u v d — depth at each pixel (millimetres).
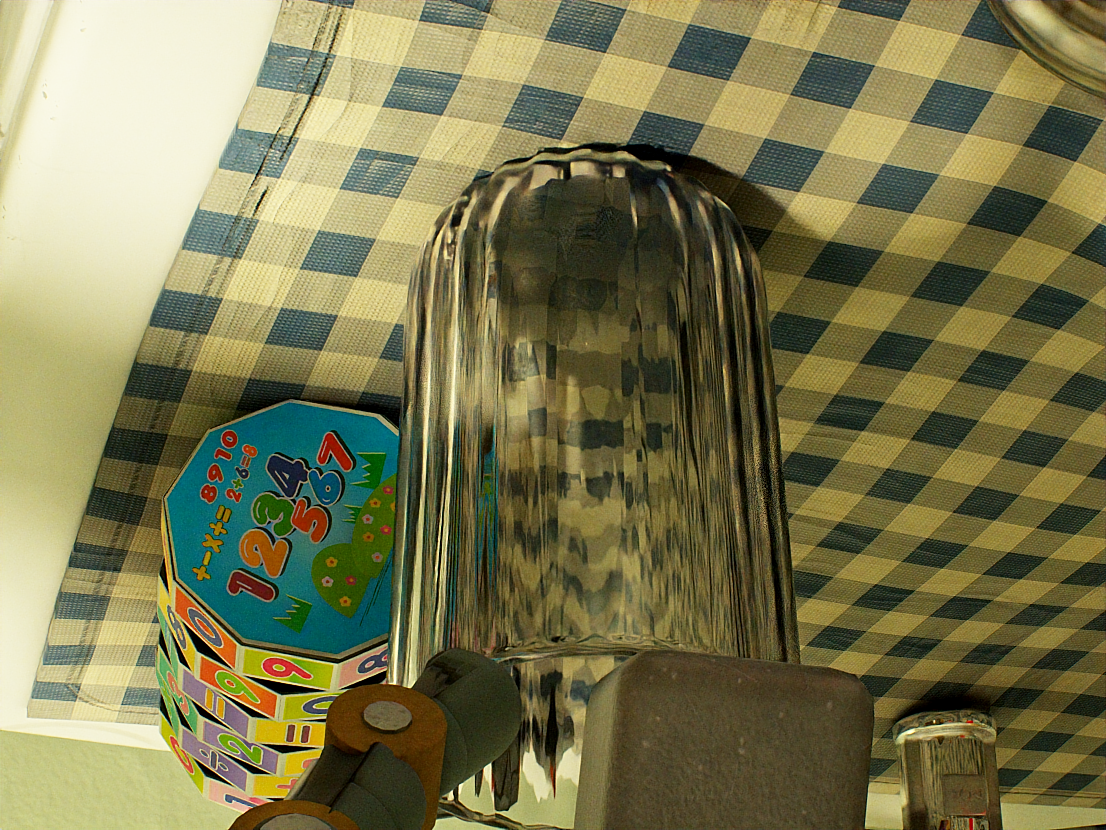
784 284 402
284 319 400
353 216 375
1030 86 358
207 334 402
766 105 359
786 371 427
